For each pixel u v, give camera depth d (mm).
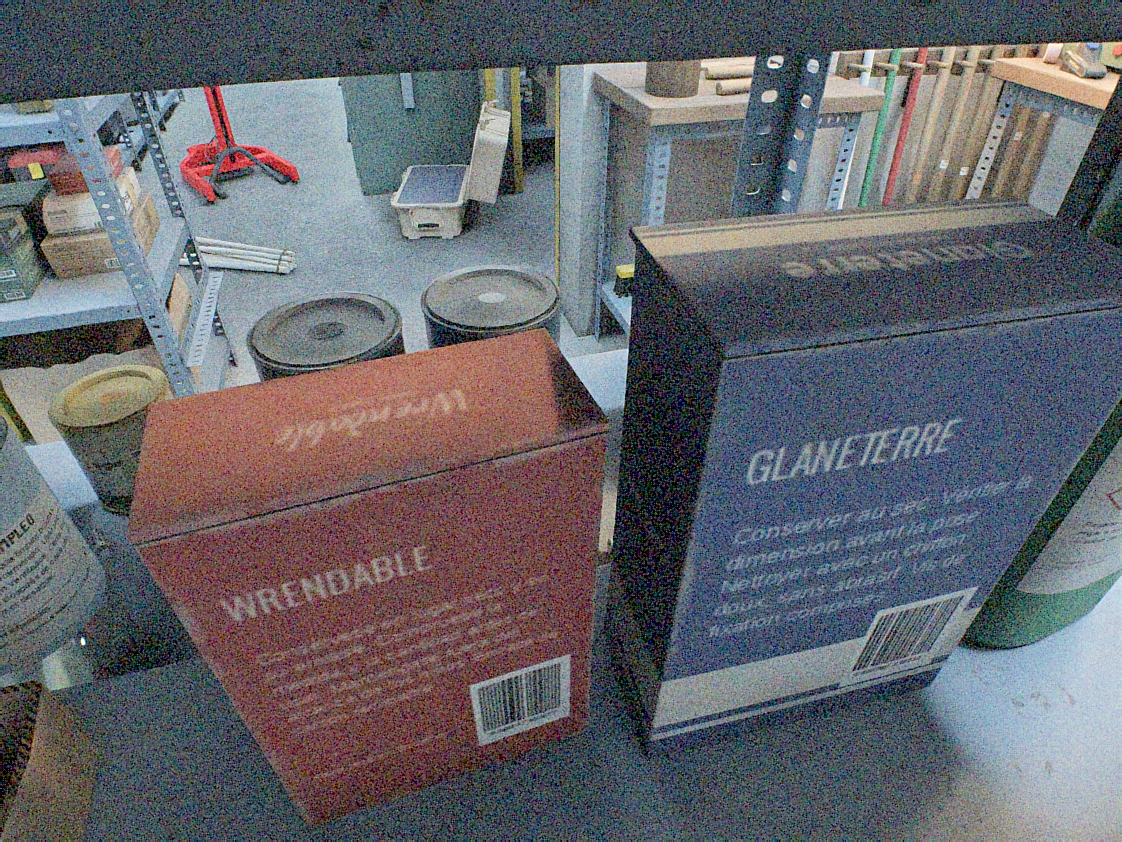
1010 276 164
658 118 1431
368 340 432
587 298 2118
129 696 276
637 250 183
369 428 164
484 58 186
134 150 3441
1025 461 191
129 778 250
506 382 179
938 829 237
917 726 268
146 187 3316
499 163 2612
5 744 239
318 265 2614
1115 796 245
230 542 146
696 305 151
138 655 380
